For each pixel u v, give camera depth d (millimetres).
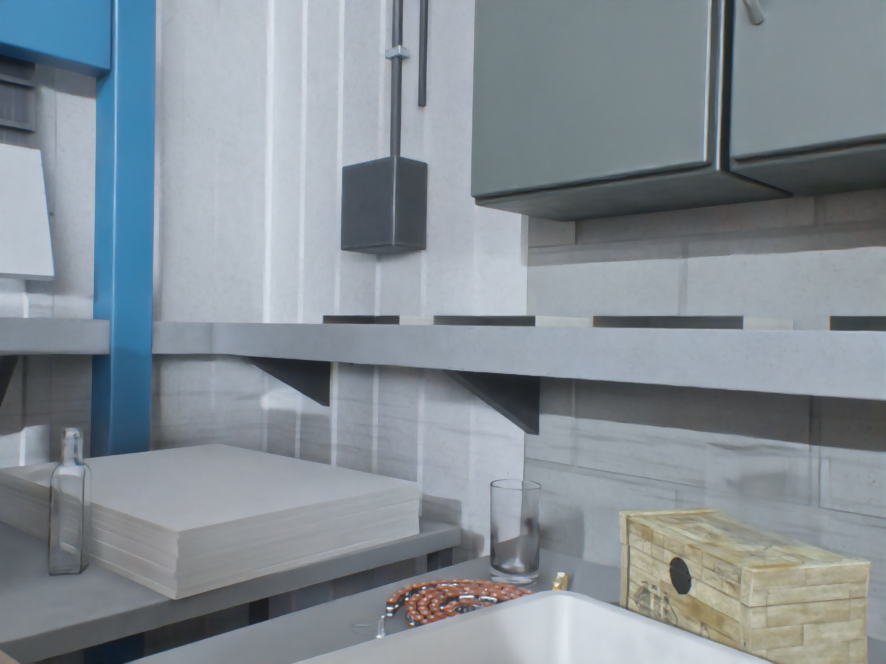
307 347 1575
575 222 1433
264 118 2149
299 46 2047
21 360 1723
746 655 723
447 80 1682
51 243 1753
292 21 2070
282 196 2112
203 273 2026
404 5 1780
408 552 1365
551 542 1463
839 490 1118
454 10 1670
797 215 1161
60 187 1775
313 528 1225
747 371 948
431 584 1083
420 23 1687
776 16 922
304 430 2030
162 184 1936
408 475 1738
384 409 1812
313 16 2021
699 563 875
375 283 1824
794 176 1005
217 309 2045
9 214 1569
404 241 1649
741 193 1128
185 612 1069
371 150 1840
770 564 810
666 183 1061
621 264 1364
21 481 1395
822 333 890
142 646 1723
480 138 1241
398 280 1783
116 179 1663
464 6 1636
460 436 1629
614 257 1374
